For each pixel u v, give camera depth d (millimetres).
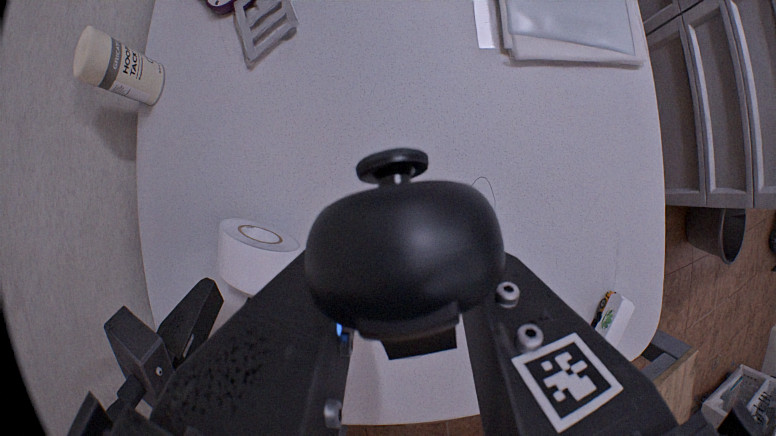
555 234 314
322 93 292
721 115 573
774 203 386
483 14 315
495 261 52
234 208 274
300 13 292
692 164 704
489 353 65
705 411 1029
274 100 285
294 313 63
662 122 833
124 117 251
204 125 273
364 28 300
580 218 318
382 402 283
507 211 309
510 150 312
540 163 315
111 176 222
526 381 52
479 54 313
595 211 321
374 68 299
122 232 237
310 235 51
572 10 318
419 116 303
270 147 283
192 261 262
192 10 273
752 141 458
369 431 963
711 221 956
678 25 681
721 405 996
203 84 274
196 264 263
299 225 283
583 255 317
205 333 169
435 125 304
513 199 310
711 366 1194
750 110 457
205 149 272
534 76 319
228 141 276
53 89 95
